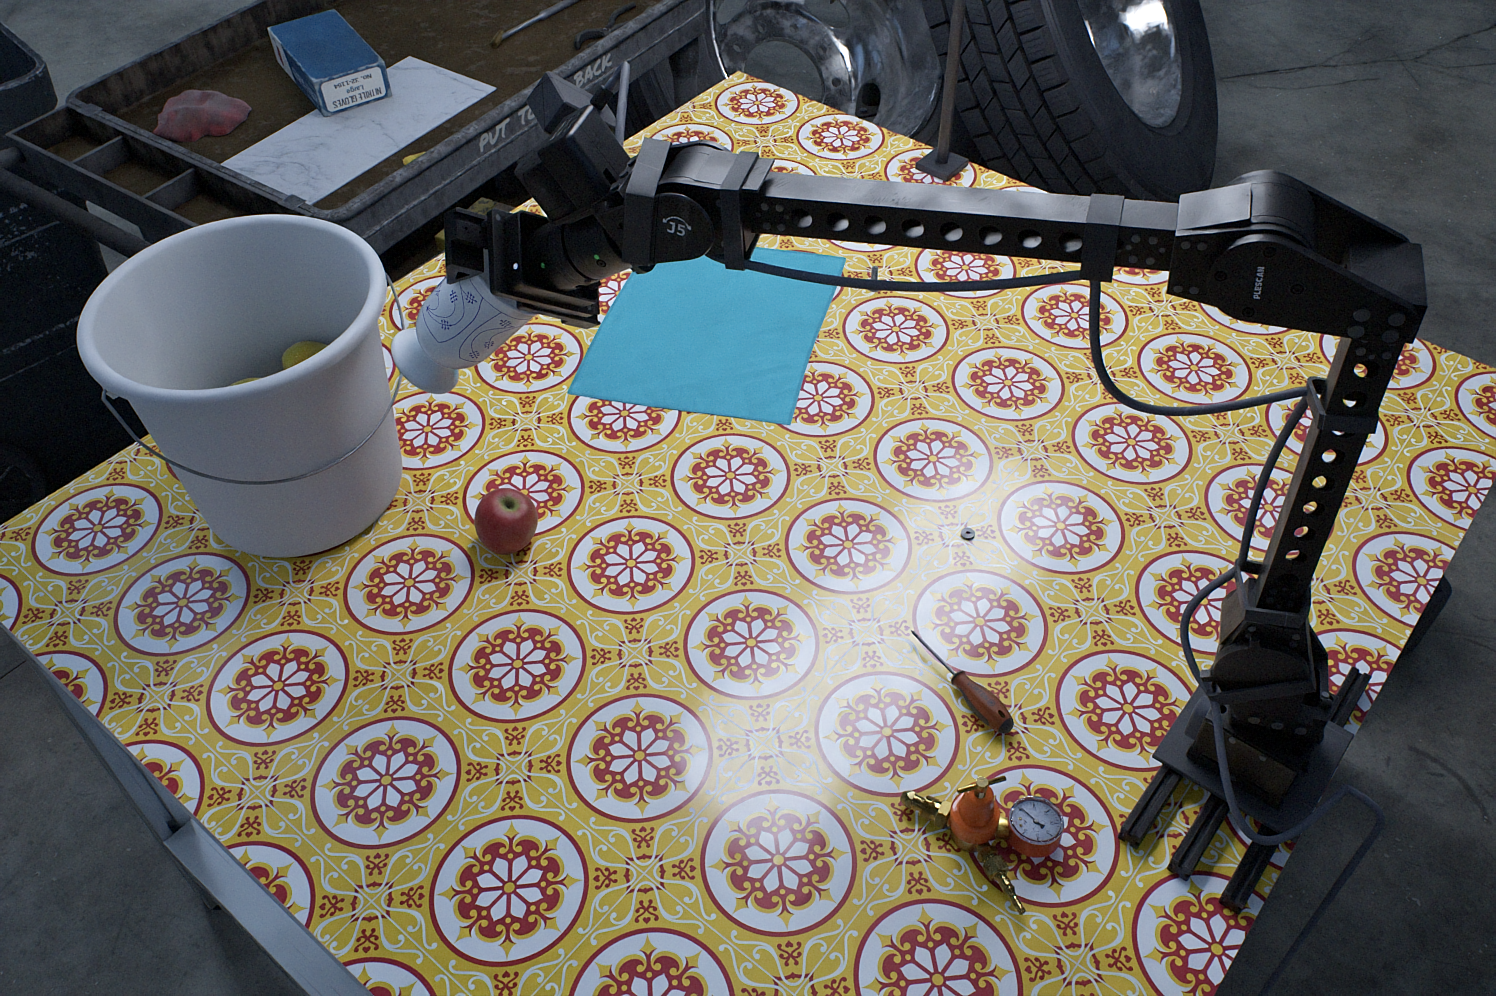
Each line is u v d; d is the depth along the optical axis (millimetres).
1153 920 1070
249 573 1356
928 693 1235
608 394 1549
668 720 1217
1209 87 3109
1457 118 3532
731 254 896
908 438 1488
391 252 2789
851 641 1281
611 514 1409
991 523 1391
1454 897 1928
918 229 886
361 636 1294
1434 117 3538
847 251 1753
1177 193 2828
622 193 905
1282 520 961
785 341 1615
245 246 1353
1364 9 4006
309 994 1615
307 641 1291
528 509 1342
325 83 2056
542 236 982
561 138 890
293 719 1224
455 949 1061
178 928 1923
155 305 1322
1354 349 823
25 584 1350
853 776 1171
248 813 1153
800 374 1570
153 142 1925
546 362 1595
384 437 1353
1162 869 1102
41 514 1422
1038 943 1057
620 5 2373
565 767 1182
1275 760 1074
